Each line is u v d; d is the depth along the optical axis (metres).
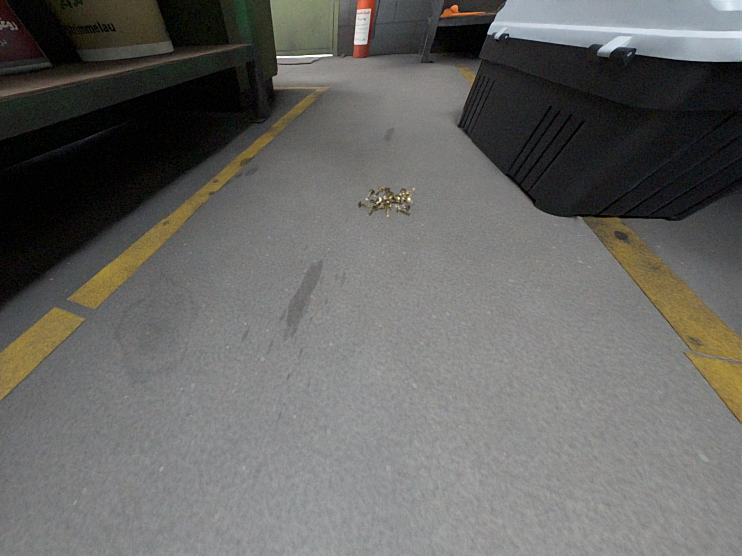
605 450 0.185
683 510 0.161
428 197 0.446
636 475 0.174
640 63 0.262
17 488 0.189
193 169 0.595
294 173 0.548
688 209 0.345
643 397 0.207
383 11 1.797
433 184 0.478
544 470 0.179
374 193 0.459
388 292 0.300
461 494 0.173
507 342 0.248
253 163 0.600
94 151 0.729
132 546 0.164
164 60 0.470
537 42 0.406
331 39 2.023
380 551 0.156
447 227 0.383
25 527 0.173
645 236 0.343
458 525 0.162
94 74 0.369
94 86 0.348
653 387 0.212
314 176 0.532
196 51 0.595
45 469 0.196
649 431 0.191
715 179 0.304
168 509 0.176
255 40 0.696
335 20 1.922
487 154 0.548
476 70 1.283
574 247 0.336
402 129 0.710
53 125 0.719
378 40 1.931
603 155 0.310
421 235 0.373
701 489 0.168
